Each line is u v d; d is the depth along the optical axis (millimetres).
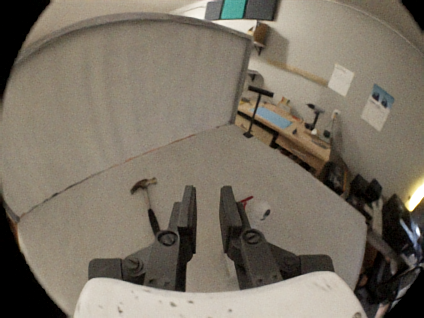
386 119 741
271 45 1354
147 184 554
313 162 1026
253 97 1673
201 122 934
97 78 344
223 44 678
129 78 452
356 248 405
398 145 675
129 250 334
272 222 541
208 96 853
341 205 647
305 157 1030
